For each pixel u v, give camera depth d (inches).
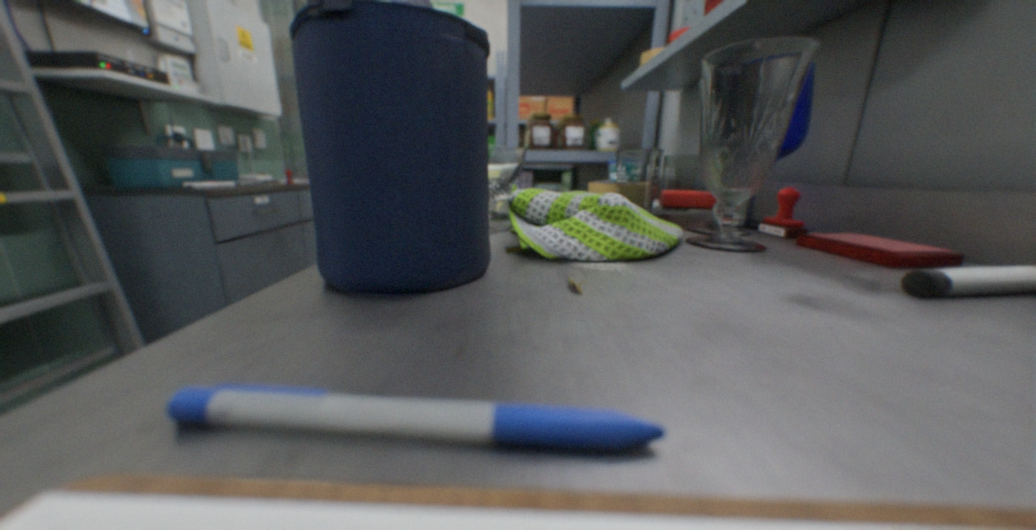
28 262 40.53
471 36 7.58
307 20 6.79
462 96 7.66
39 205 41.43
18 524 2.66
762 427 3.99
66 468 3.35
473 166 8.33
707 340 6.05
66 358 44.10
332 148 7.19
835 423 4.07
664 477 3.32
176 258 47.16
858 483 3.28
